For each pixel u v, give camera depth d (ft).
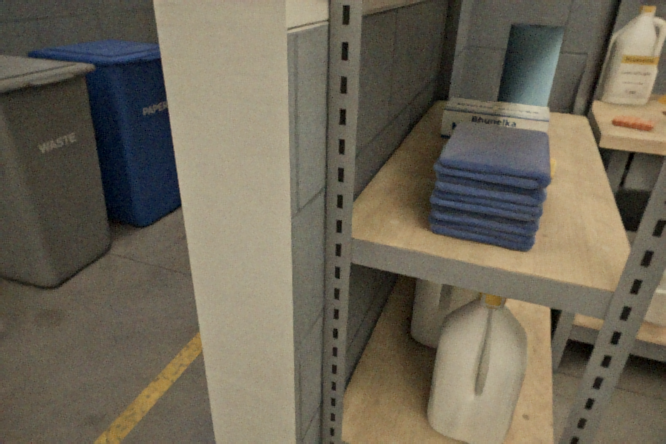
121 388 5.290
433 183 2.705
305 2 1.554
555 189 2.668
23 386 5.284
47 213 6.441
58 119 6.293
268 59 1.532
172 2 1.567
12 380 5.356
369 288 3.344
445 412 2.757
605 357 1.940
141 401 5.137
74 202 6.844
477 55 6.123
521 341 2.565
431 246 2.086
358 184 2.567
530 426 2.923
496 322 2.531
